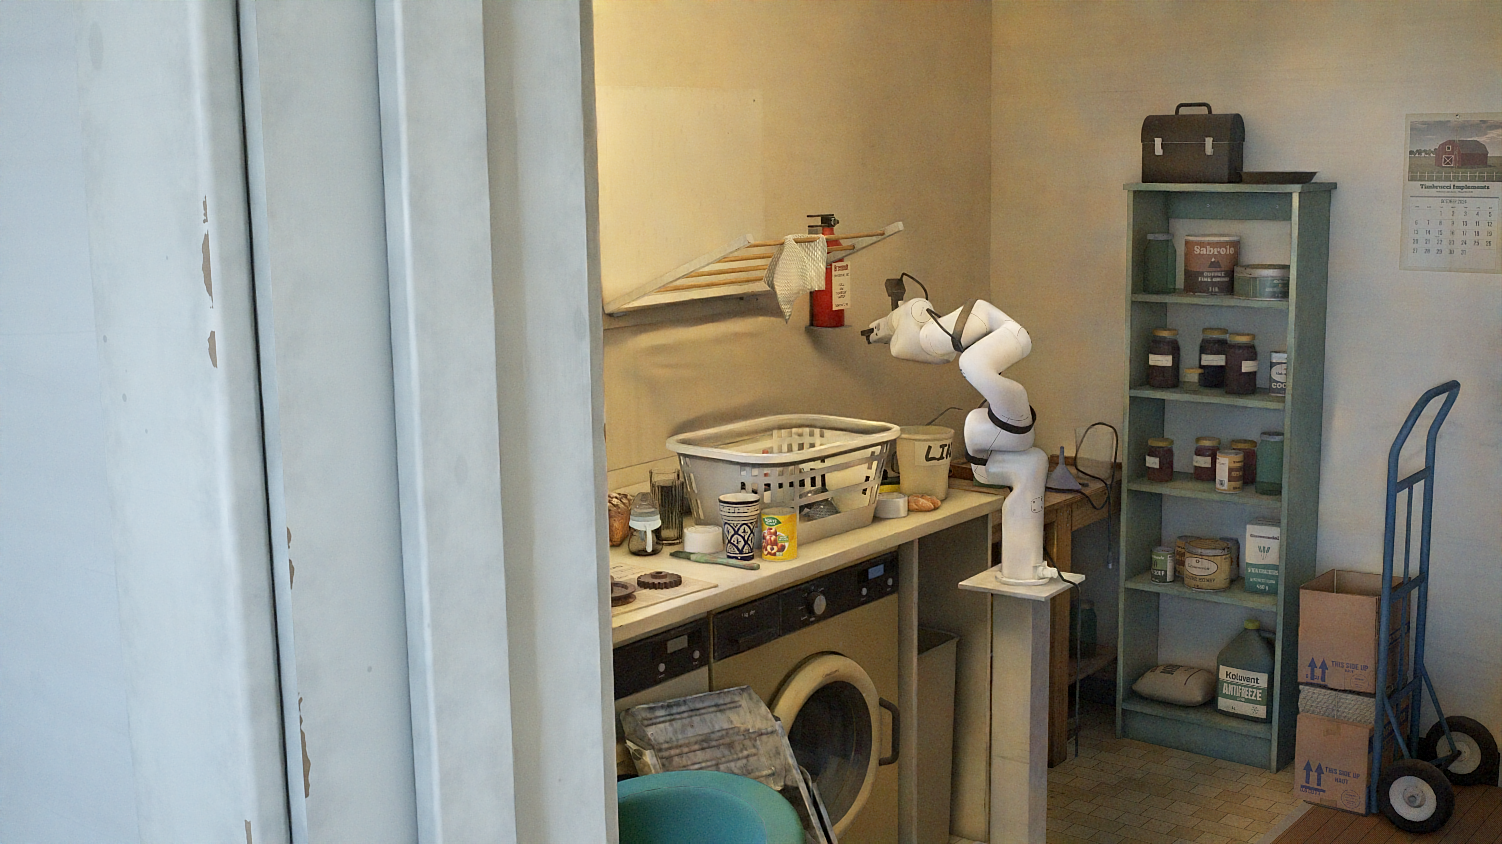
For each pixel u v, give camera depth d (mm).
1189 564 4863
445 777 500
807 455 3583
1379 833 4324
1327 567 4845
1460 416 4545
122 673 531
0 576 576
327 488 470
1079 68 5123
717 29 4261
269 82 442
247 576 458
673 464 4258
